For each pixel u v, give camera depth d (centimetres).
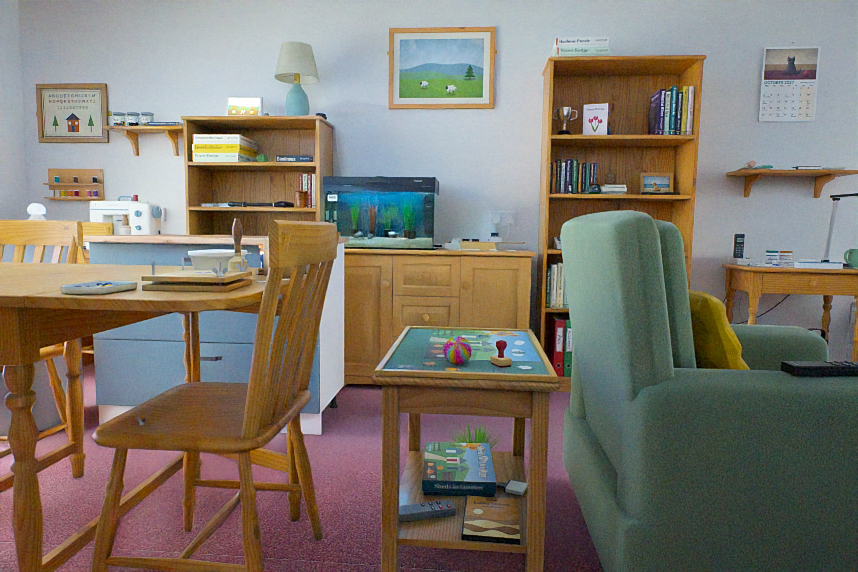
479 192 328.3
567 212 321.9
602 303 125.6
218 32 332.5
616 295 113.8
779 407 107.8
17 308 111.8
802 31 304.8
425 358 137.6
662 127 289.0
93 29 338.9
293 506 165.7
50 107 345.0
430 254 291.6
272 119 302.3
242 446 112.8
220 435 116.2
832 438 106.8
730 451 108.8
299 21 327.8
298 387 141.5
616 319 115.2
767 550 110.0
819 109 307.9
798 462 107.8
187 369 185.1
